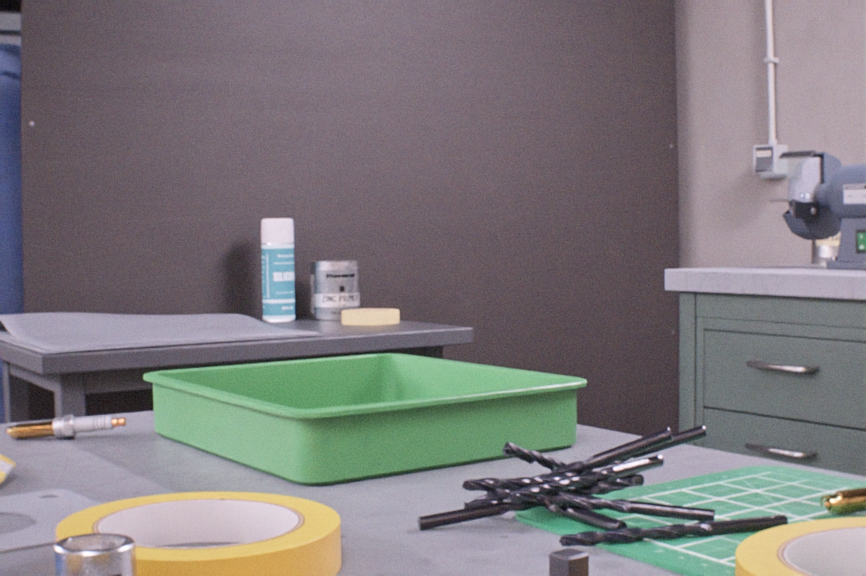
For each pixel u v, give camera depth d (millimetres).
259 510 485
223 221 2453
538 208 2903
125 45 2322
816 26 2834
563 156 2941
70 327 2055
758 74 3001
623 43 3042
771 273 2048
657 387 3142
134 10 2329
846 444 1948
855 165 2153
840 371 1956
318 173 2571
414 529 512
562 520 514
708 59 3146
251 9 2470
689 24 3198
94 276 2305
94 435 757
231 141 2456
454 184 2765
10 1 3796
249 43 2470
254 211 2491
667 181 3140
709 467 631
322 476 599
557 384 683
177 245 2399
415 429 631
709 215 3171
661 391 3151
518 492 496
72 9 2258
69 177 2270
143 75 2345
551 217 2926
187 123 2401
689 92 3212
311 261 2456
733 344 2161
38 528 505
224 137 2447
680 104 3243
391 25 2659
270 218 2511
